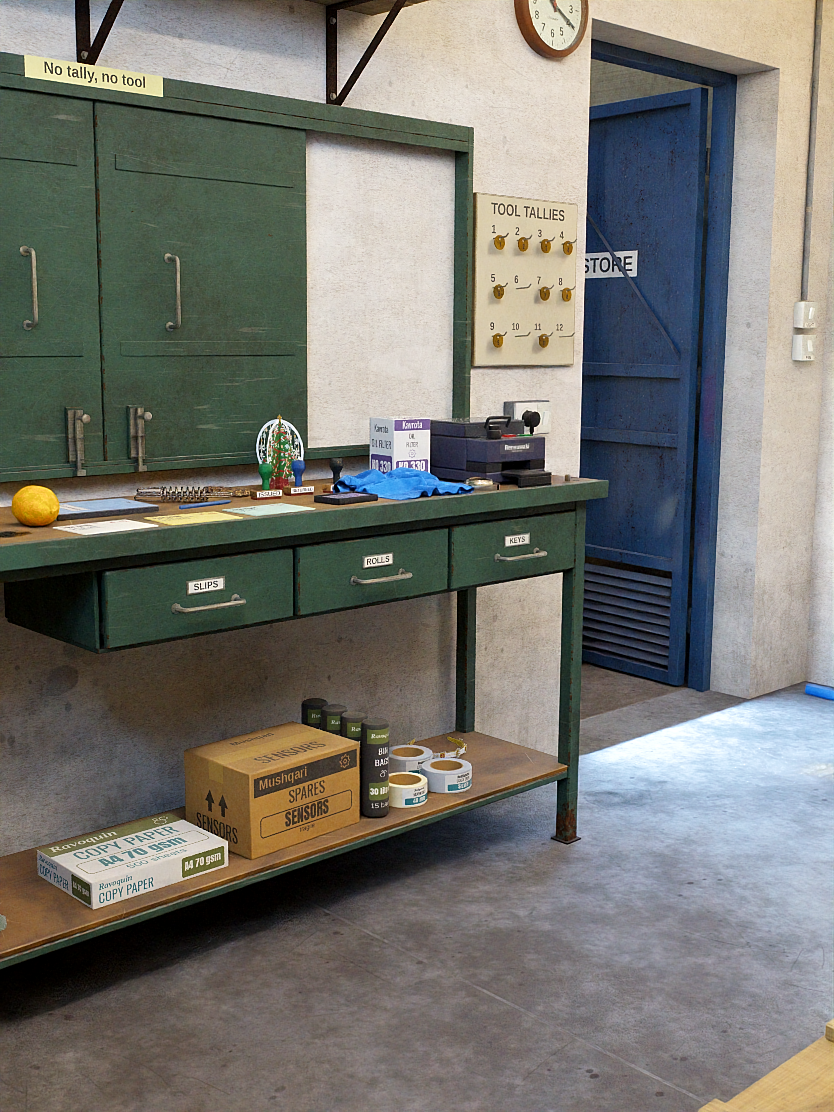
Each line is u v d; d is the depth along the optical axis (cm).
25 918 234.3
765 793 360.4
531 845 322.3
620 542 485.9
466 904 288.4
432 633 343.9
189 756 271.9
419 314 326.5
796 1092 164.4
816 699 455.1
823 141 443.3
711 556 456.5
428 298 327.9
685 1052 229.0
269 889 295.5
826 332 458.7
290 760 266.9
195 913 282.8
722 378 447.6
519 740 373.5
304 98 294.3
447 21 320.7
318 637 317.2
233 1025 236.9
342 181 304.7
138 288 267.2
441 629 346.0
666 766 382.6
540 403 354.8
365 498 267.3
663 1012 242.6
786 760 388.8
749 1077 221.3
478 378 343.7
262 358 290.6
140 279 267.2
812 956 265.0
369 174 309.9
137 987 250.4
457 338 334.0
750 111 429.8
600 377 485.5
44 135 249.2
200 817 271.7
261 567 247.8
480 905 288.0
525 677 371.8
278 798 264.4
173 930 274.6
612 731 416.4
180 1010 242.0
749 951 267.1
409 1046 230.4
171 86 265.4
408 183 318.6
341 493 272.1
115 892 240.9
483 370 344.6
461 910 285.4
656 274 460.1
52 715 270.4
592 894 294.1
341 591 262.3
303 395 299.7
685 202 447.1
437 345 332.1
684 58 407.1
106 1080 218.9
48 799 272.2
